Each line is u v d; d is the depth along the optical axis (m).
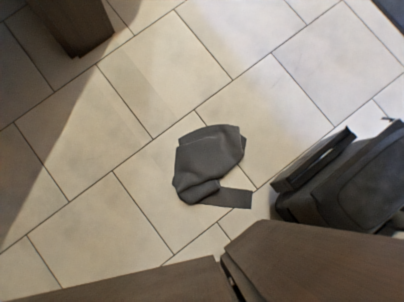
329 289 0.365
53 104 1.177
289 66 1.202
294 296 0.410
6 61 1.203
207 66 1.201
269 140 1.158
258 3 1.242
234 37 1.219
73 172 1.139
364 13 1.237
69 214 1.116
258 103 1.179
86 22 1.061
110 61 1.203
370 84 1.192
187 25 1.228
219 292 0.606
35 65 1.202
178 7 1.238
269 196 1.127
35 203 1.121
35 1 0.881
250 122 1.168
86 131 1.162
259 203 1.123
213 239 1.104
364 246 0.398
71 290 0.991
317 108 1.177
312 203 0.760
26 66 1.200
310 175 0.894
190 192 1.111
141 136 1.159
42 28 1.224
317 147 0.953
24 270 1.086
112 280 1.010
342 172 0.733
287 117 1.171
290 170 0.943
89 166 1.142
